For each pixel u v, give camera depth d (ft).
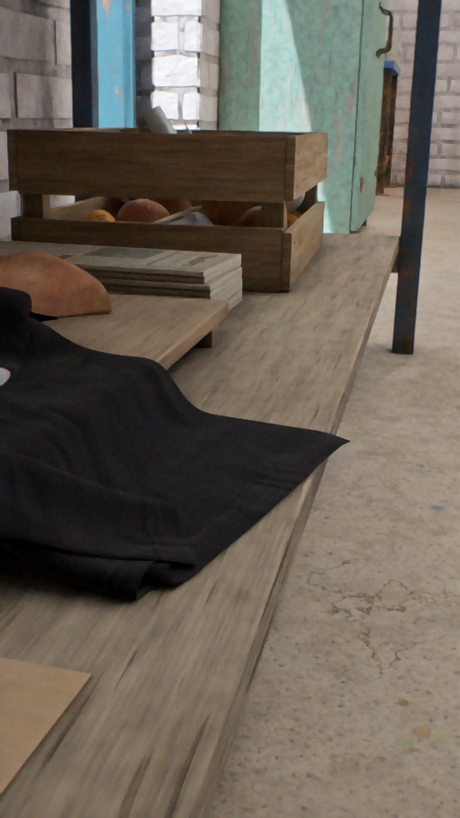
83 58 5.383
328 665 2.330
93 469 1.589
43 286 2.506
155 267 2.981
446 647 2.423
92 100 5.448
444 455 3.824
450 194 17.953
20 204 5.257
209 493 1.612
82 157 3.525
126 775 0.929
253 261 3.526
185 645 1.161
